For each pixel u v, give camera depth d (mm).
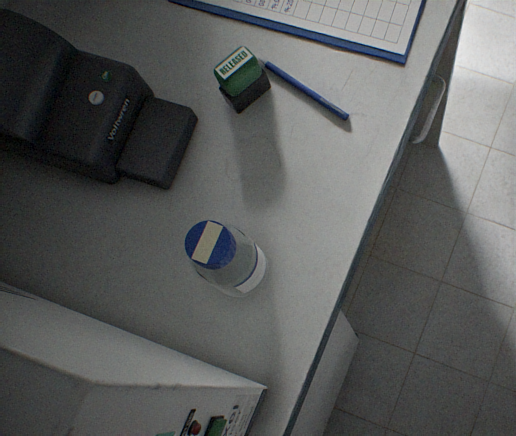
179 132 685
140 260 691
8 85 608
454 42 1147
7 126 610
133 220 701
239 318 675
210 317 676
